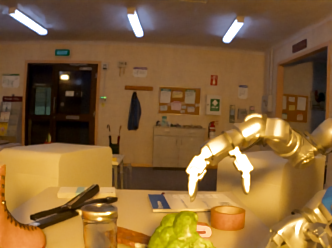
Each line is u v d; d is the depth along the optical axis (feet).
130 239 2.493
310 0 12.516
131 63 22.038
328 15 14.035
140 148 22.627
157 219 3.241
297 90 24.349
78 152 4.889
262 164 5.029
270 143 2.261
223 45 22.109
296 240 1.852
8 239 1.734
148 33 19.357
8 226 1.764
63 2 13.336
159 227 1.897
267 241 1.815
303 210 1.980
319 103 24.701
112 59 21.773
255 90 23.764
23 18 14.372
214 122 23.047
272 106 21.868
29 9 13.943
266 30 17.680
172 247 1.730
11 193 4.558
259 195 5.031
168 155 21.620
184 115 22.996
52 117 21.359
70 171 4.685
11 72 20.483
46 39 20.286
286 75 24.101
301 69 24.280
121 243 2.493
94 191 3.406
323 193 1.963
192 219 1.838
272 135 2.200
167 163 21.649
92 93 21.754
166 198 3.981
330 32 14.196
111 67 21.809
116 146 21.515
